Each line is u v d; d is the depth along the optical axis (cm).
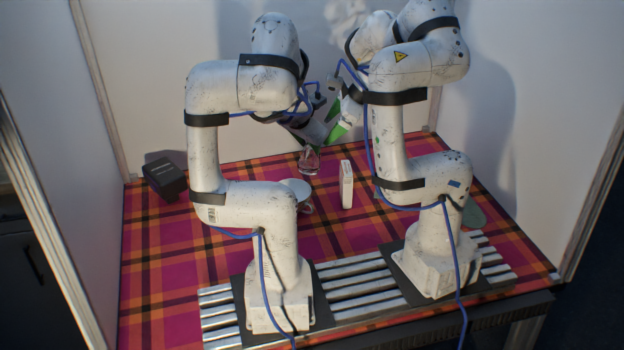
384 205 129.3
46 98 80.1
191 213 128.4
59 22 97.4
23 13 75.9
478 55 126.6
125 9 114.8
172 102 130.8
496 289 104.9
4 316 168.7
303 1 124.4
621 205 261.7
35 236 152.7
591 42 90.8
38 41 81.2
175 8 117.5
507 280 103.8
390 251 110.0
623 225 249.8
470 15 127.1
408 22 87.0
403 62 80.2
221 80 76.7
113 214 117.3
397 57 80.3
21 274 160.0
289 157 147.3
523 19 107.7
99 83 121.0
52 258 69.8
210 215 83.0
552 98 103.1
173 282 110.2
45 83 81.0
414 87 82.9
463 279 99.9
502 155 123.8
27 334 175.7
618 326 203.1
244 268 113.1
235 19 122.6
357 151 149.1
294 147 148.8
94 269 91.4
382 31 95.9
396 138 82.8
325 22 129.0
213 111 79.2
